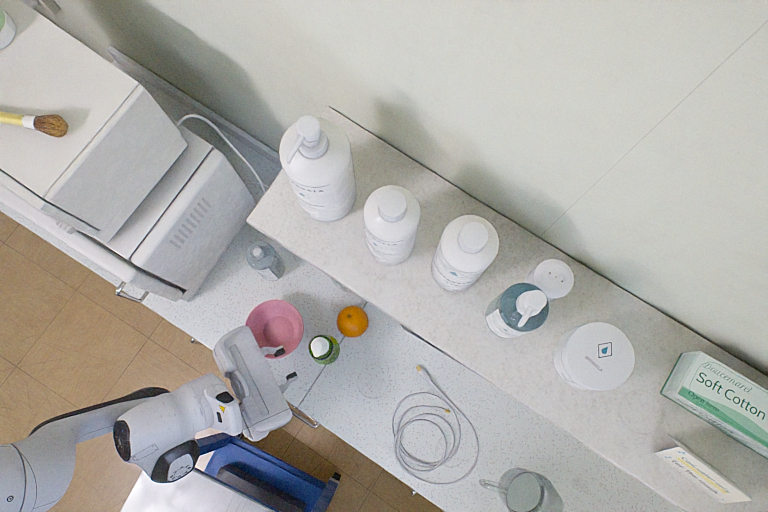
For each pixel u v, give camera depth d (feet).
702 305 2.809
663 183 2.125
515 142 2.470
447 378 4.814
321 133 2.527
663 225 2.375
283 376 4.815
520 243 3.194
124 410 3.907
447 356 4.844
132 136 3.325
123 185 3.527
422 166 3.269
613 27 1.629
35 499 3.213
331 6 2.393
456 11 1.954
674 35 1.539
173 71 4.676
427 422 4.754
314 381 4.815
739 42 1.453
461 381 4.810
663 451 2.944
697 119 1.753
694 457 2.825
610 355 2.855
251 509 4.566
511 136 2.446
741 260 2.280
